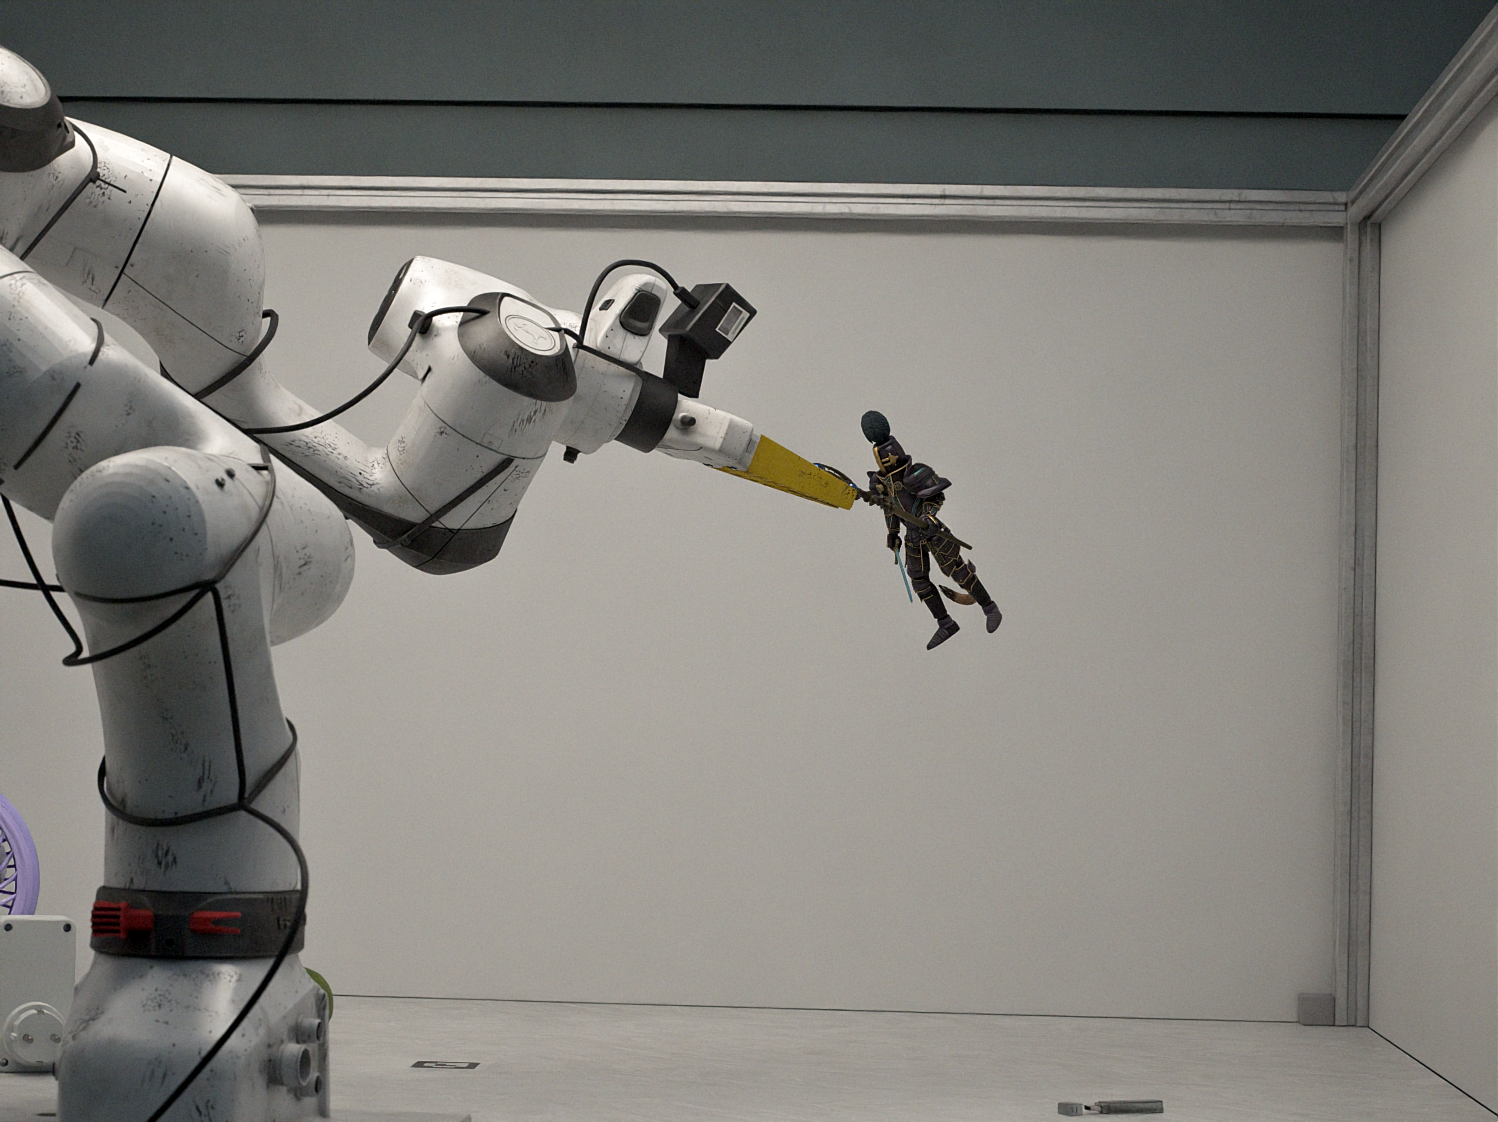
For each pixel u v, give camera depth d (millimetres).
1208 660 3008
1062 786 3009
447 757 3041
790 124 3211
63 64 3243
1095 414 3024
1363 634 2972
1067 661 3015
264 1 3241
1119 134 3194
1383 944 2873
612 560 3042
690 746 3029
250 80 3231
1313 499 3010
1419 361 2735
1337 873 2965
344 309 3067
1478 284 2444
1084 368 3027
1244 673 3005
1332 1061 2639
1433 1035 2581
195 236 2107
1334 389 3014
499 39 3223
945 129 3203
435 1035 2684
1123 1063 2589
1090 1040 2774
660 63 3212
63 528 1797
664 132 3217
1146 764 3006
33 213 2067
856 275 3043
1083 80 3188
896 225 3043
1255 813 2998
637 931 3023
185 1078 1700
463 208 3037
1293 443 3013
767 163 3207
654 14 3219
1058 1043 2741
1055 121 3199
